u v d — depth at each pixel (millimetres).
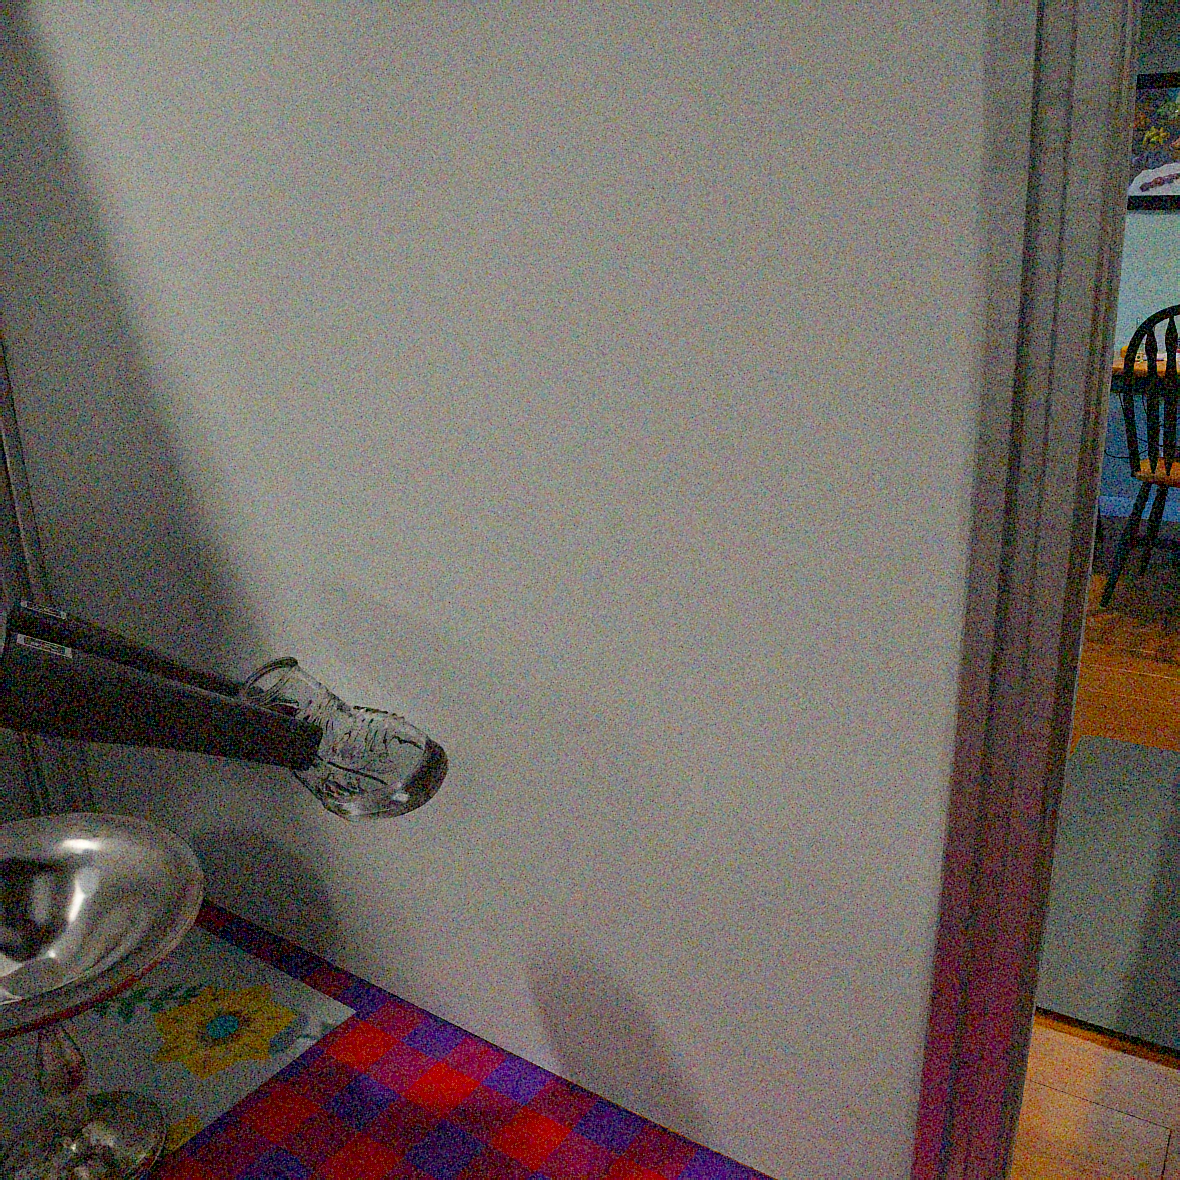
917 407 322
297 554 520
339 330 460
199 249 501
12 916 454
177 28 468
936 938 336
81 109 527
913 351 318
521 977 509
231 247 487
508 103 377
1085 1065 1433
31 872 465
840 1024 404
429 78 395
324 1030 550
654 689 412
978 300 303
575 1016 494
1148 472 3223
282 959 612
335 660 525
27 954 447
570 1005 493
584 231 374
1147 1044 1464
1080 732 2471
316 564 513
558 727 448
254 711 393
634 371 378
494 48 374
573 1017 495
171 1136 480
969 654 303
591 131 361
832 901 391
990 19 280
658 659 407
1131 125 269
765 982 420
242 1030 552
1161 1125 1318
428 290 424
